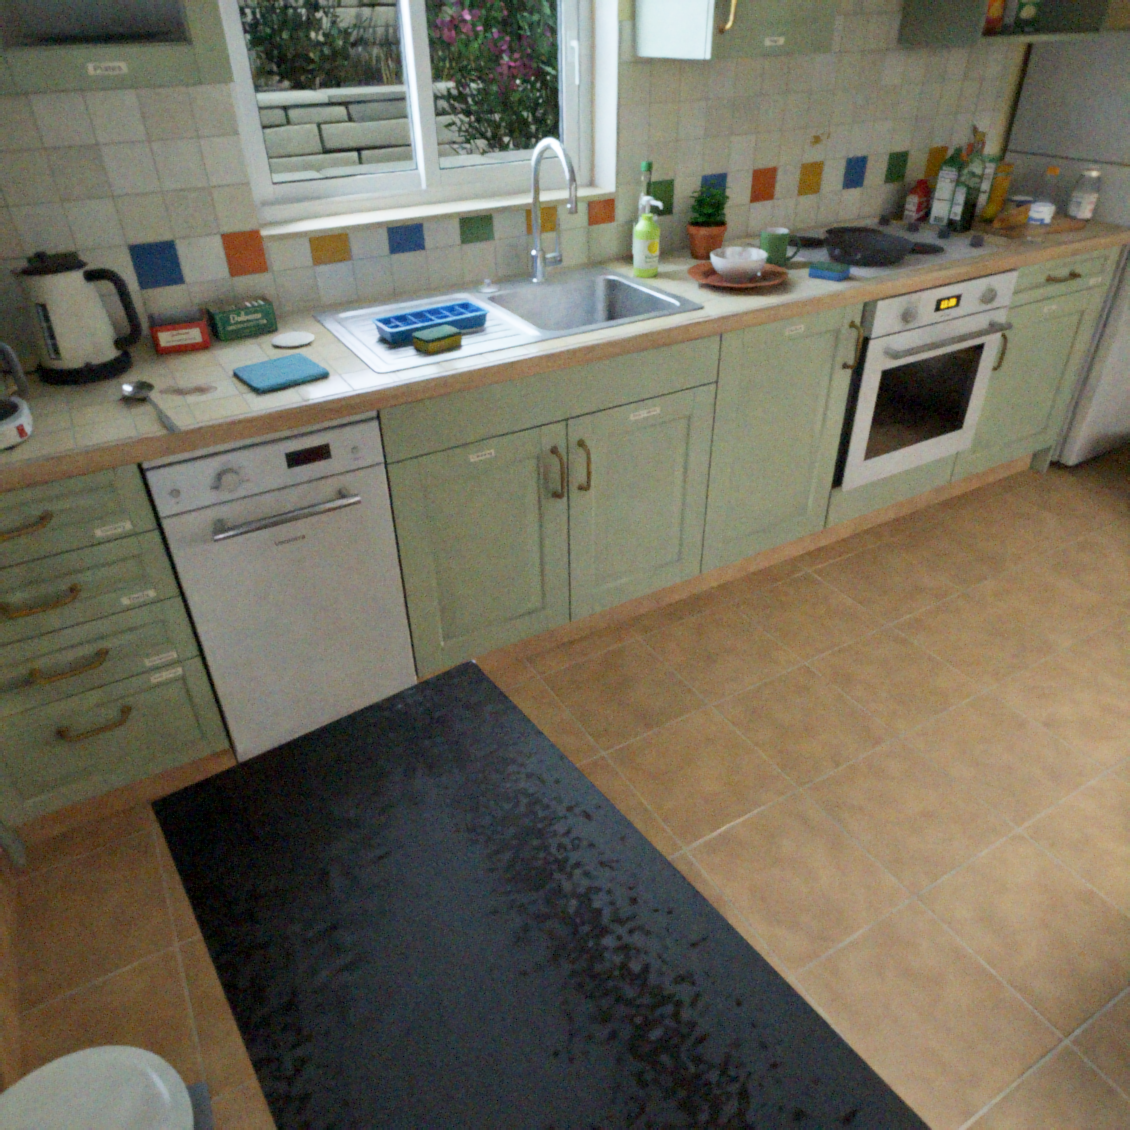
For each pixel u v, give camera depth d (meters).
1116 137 2.746
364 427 1.706
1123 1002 1.526
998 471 3.186
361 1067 0.501
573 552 2.187
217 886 0.607
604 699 2.222
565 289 2.301
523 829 0.645
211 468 1.588
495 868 0.616
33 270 1.611
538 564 2.156
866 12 2.531
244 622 1.783
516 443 1.934
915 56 2.700
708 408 2.187
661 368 2.045
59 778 1.755
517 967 0.552
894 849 1.811
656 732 2.117
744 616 2.517
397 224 2.120
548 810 0.660
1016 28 2.682
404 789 0.680
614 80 2.247
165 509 1.580
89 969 1.612
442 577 2.016
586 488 2.059
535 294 2.262
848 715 2.156
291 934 0.574
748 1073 0.494
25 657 1.596
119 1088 1.009
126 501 1.554
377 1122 0.476
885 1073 1.431
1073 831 1.842
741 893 1.727
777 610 2.538
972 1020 1.503
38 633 1.587
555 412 1.948
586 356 1.869
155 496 1.560
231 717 1.880
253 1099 1.413
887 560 2.758
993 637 2.413
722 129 2.470
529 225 2.307
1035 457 3.252
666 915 0.581
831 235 2.466
